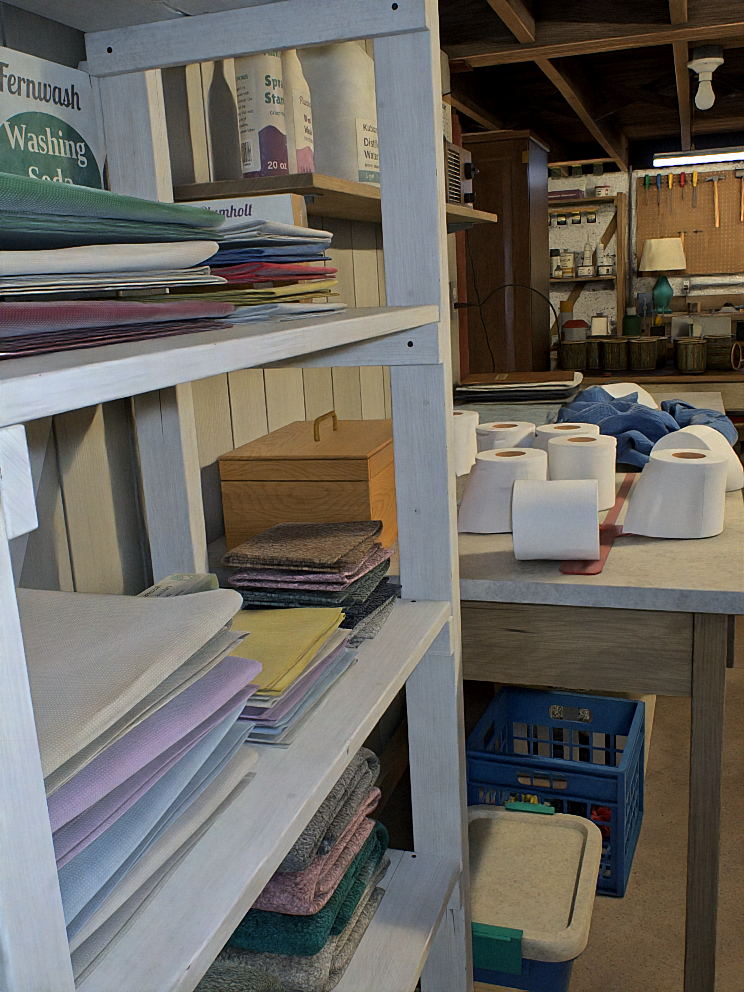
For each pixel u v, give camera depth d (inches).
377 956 40.31
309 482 49.59
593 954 68.70
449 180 85.95
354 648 38.76
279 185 49.10
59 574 42.76
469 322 160.33
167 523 47.73
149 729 23.07
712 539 50.98
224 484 50.91
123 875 21.54
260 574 39.56
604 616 46.69
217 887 23.78
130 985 20.55
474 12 105.57
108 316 22.42
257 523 50.93
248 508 50.86
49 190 20.24
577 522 45.97
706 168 247.79
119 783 21.29
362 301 81.32
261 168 50.97
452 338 112.14
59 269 20.81
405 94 39.27
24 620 28.33
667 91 183.38
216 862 24.83
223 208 38.59
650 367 159.48
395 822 86.94
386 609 42.04
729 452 61.18
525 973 58.89
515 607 48.03
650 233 254.64
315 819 38.30
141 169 43.73
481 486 54.21
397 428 42.76
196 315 26.44
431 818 46.90
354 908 39.95
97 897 20.77
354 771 41.91
